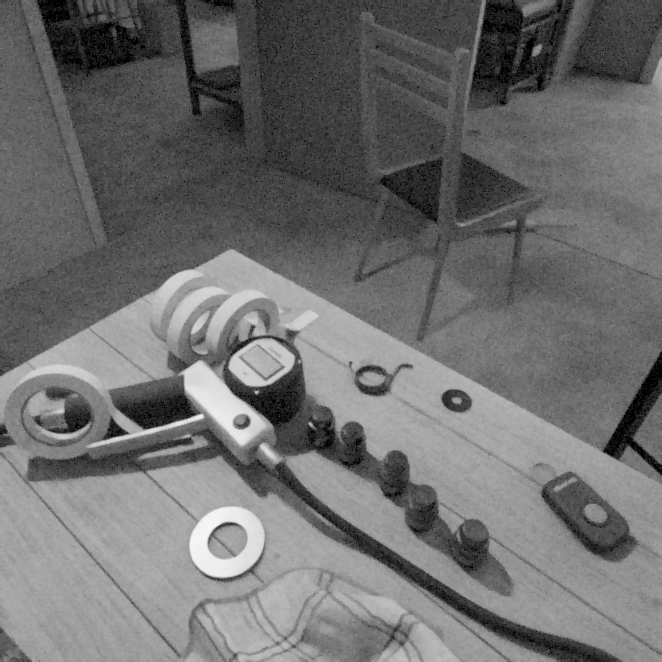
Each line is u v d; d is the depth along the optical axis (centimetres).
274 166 286.1
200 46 451.2
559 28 373.8
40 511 43.9
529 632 36.9
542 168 293.7
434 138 228.1
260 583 40.0
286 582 39.7
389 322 198.6
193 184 274.0
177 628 37.6
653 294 213.4
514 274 198.5
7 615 38.1
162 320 53.1
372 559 41.4
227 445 46.2
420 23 205.7
